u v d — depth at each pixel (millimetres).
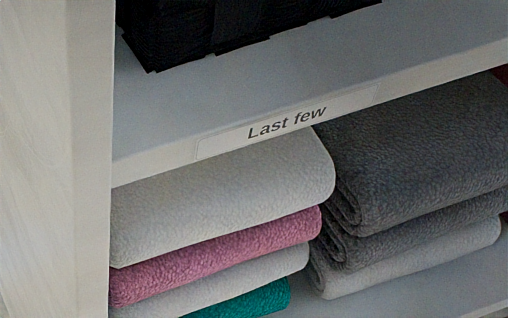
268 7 363
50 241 429
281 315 672
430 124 598
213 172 522
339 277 645
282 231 564
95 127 313
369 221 572
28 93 360
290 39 379
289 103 358
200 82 366
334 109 370
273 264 603
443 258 666
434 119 601
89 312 427
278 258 603
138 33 362
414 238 617
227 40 372
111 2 267
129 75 370
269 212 527
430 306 673
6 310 776
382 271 654
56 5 271
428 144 589
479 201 624
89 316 431
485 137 590
